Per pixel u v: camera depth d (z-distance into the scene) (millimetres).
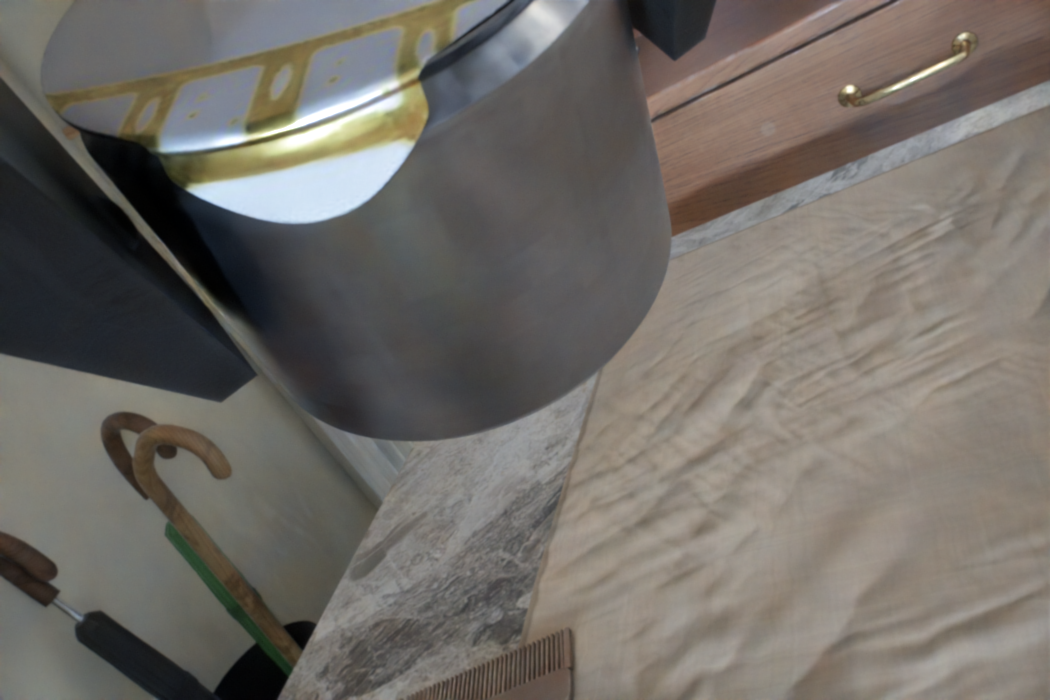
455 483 546
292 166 72
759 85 808
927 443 356
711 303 557
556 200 85
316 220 76
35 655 1120
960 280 435
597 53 82
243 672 1294
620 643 357
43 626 1140
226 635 1375
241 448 1528
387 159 73
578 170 86
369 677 430
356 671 440
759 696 301
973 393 365
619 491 444
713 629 337
